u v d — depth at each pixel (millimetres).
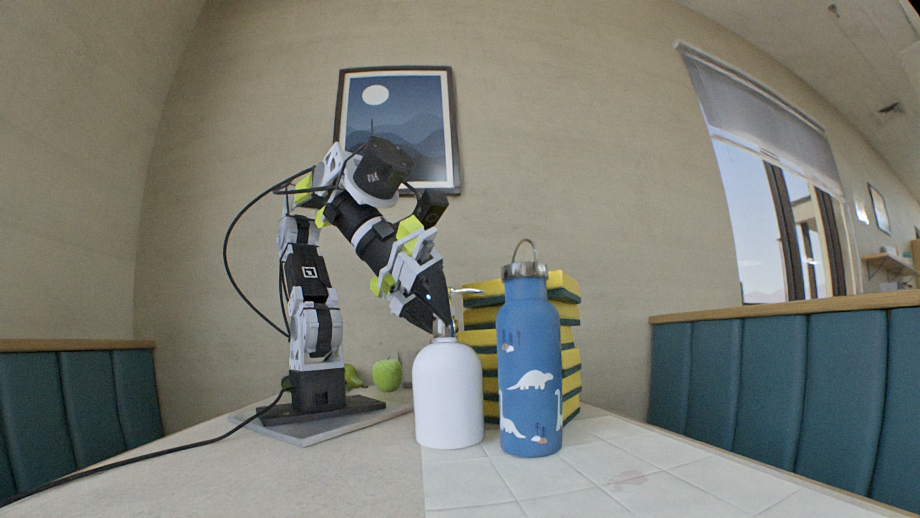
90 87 480
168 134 862
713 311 728
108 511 161
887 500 221
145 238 864
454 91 969
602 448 315
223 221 897
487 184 981
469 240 976
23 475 320
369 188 340
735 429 652
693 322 844
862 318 322
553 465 286
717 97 1059
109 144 639
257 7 880
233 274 904
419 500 236
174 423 882
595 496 216
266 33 891
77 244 593
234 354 907
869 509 91
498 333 332
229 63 880
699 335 787
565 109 1010
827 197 1328
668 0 1092
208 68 870
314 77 919
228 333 904
